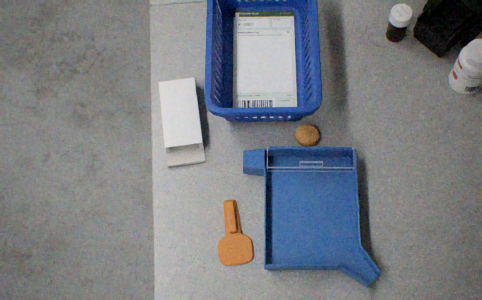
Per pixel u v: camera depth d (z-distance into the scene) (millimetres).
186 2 1203
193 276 999
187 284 994
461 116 1093
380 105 1106
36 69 2236
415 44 1152
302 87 1120
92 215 2021
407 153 1070
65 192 2053
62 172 2081
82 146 2115
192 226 1030
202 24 1181
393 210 1032
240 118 1078
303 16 1154
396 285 985
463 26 1089
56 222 2015
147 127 2136
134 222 2008
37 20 2316
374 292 981
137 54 2248
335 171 1046
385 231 1018
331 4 1191
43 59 2251
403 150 1072
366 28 1168
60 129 2142
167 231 1028
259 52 1150
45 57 2254
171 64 1150
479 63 1030
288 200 1030
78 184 2063
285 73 1131
